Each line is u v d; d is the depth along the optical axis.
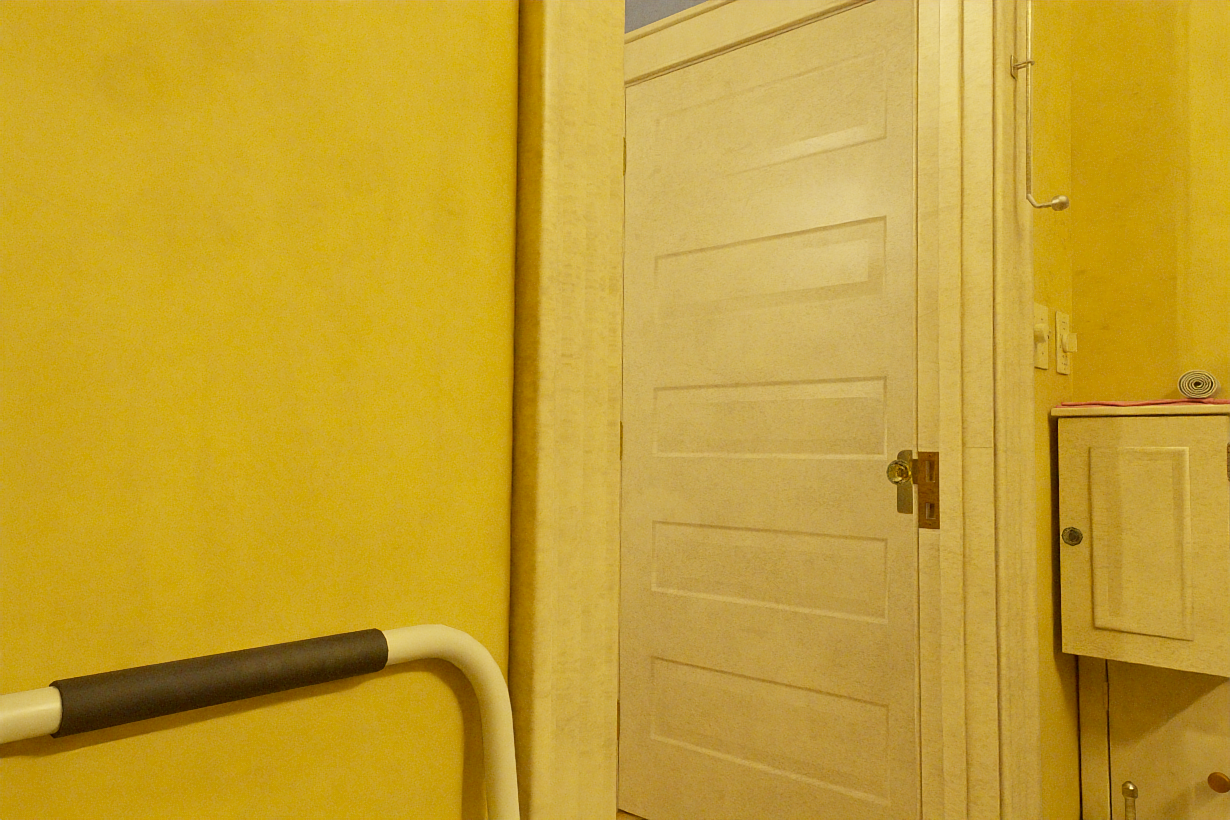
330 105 0.579
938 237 1.505
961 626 1.453
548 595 0.672
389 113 0.612
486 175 0.674
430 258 0.634
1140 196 1.708
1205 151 1.645
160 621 0.495
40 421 0.455
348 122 0.588
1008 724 1.421
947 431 1.480
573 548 0.709
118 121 0.486
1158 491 1.531
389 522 0.604
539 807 0.661
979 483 1.455
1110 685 1.694
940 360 1.493
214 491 0.518
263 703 0.537
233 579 0.525
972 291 1.475
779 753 2.184
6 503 0.444
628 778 2.489
